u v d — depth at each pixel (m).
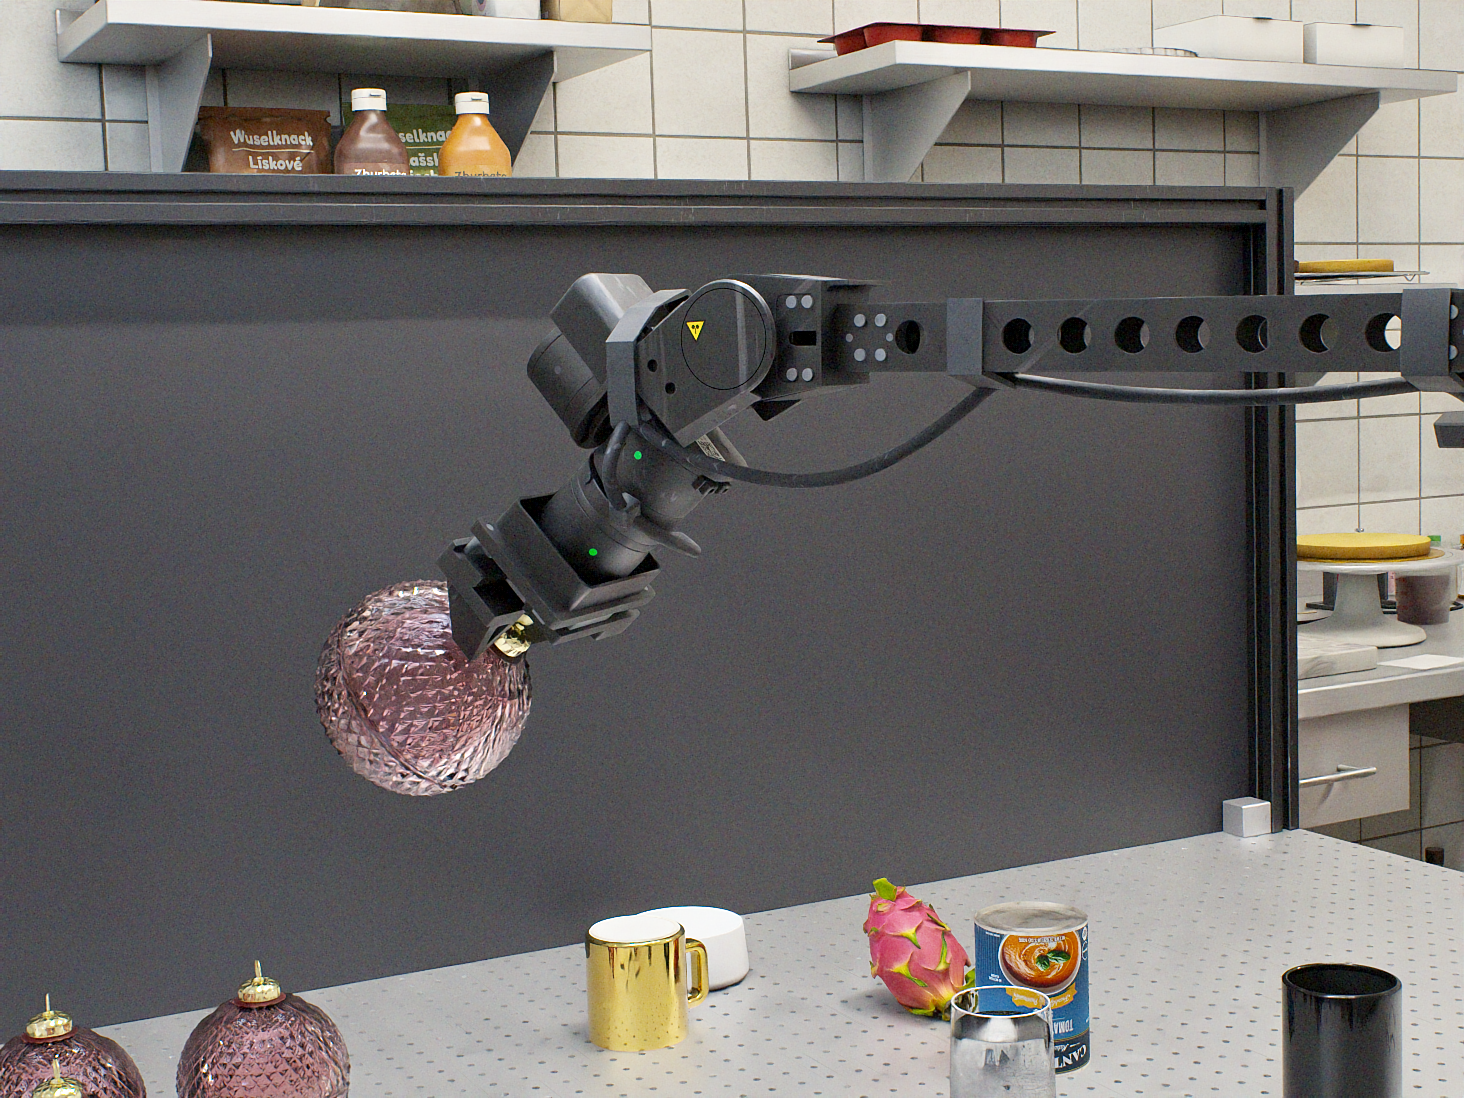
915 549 2.054
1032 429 2.111
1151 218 2.115
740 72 2.866
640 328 0.988
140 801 1.712
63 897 1.688
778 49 2.893
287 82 2.553
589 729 1.900
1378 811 2.628
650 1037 1.602
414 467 1.804
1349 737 2.594
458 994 1.766
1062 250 2.114
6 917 1.668
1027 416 2.107
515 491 1.850
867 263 2.006
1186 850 2.187
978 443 2.081
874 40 2.764
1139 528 2.185
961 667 2.090
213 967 1.750
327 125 2.488
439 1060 1.598
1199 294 2.202
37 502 1.657
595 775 1.906
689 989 1.738
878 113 2.954
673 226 1.906
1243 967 1.768
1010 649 2.117
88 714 1.687
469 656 1.058
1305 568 2.794
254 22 2.249
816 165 2.936
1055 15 3.126
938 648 2.075
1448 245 3.574
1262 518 2.227
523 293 1.841
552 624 1.008
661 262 1.902
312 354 1.755
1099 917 1.939
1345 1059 1.389
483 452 1.833
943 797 2.090
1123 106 3.202
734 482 1.953
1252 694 2.262
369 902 1.811
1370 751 2.614
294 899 1.779
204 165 2.509
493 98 2.632
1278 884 2.036
